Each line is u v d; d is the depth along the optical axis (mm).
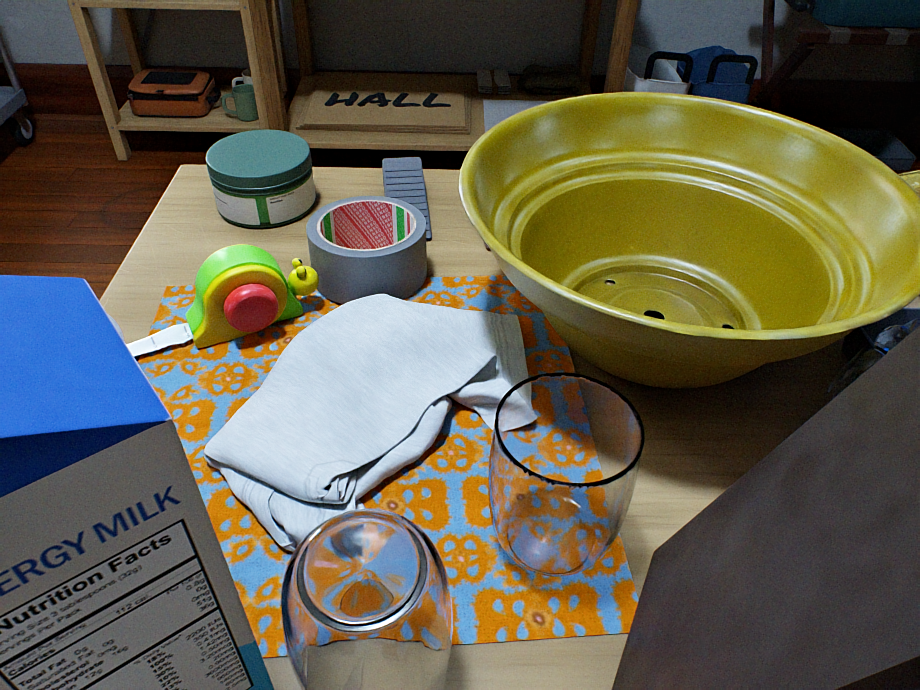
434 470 482
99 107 2523
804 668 226
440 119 2104
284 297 569
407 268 597
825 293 523
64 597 224
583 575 426
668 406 531
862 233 537
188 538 244
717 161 629
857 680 200
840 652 214
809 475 296
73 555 216
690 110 625
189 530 242
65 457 196
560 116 611
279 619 402
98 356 222
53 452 194
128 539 227
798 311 546
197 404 522
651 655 349
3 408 188
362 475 459
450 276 644
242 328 553
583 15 2334
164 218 704
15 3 2315
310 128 2086
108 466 206
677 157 637
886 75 2460
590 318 433
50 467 194
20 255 1909
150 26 2338
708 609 317
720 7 2317
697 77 2274
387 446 475
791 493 302
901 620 197
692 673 297
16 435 182
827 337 423
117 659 257
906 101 2500
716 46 2211
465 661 388
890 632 198
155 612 255
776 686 236
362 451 464
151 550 236
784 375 558
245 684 323
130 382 217
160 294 616
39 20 2350
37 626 223
